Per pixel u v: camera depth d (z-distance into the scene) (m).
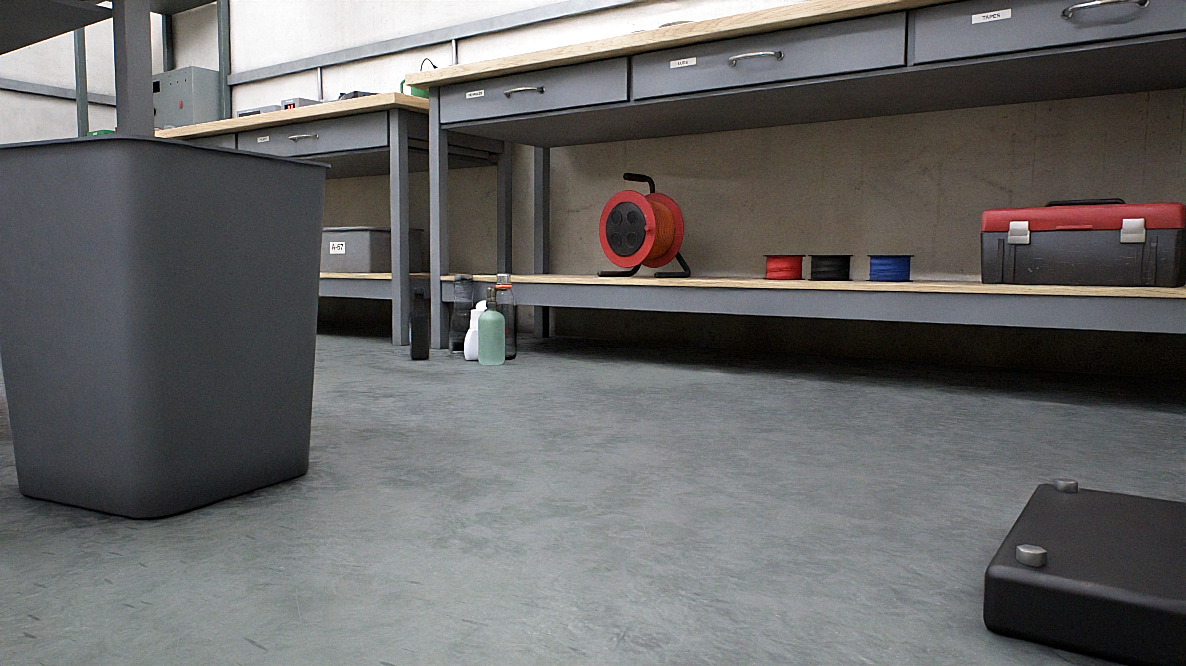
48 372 0.960
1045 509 0.803
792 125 2.685
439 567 0.791
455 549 0.841
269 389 1.054
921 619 0.681
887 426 1.495
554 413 1.604
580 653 0.618
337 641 0.635
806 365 2.391
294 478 1.112
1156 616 0.589
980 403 1.750
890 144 2.513
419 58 3.633
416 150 2.943
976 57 1.812
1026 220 1.919
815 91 2.091
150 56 1.424
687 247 2.932
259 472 1.052
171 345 0.919
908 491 1.066
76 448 0.956
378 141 2.870
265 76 4.227
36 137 4.698
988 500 1.028
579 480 1.110
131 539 0.865
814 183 2.655
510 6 3.323
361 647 0.626
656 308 2.285
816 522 0.936
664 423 1.510
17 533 0.882
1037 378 2.145
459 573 0.776
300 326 1.092
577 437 1.384
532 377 2.105
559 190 3.239
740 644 0.635
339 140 2.988
